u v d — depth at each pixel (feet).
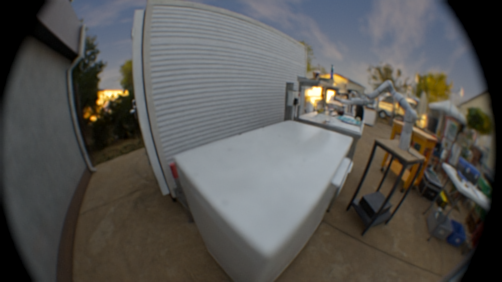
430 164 4.711
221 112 3.658
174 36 2.112
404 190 3.973
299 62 5.403
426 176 3.044
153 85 2.270
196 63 2.717
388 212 2.834
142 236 3.042
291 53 4.822
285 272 2.451
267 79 4.414
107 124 9.228
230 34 2.930
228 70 3.335
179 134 3.051
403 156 1.859
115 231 2.877
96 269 1.454
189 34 2.294
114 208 3.722
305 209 0.973
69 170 3.003
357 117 4.164
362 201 3.362
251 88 4.077
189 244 3.125
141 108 2.299
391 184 4.597
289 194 1.134
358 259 2.256
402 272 1.198
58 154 2.285
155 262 2.430
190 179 1.361
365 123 16.012
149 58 1.977
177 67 2.465
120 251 2.345
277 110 5.324
